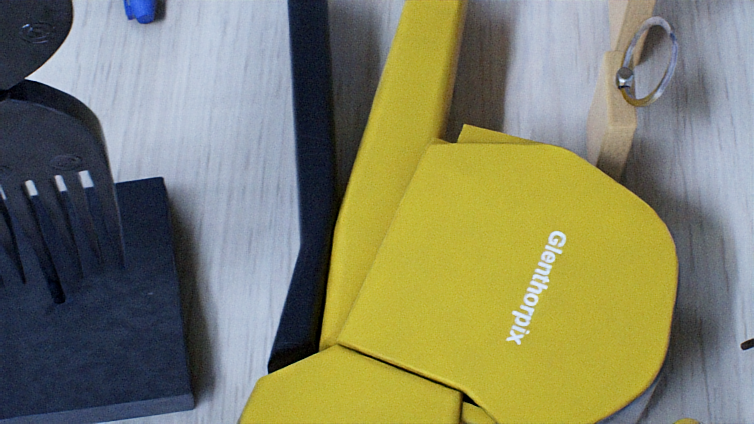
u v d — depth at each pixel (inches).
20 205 18.74
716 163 23.58
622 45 23.72
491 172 21.65
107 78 24.18
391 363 20.57
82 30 24.54
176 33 24.51
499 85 24.13
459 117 23.90
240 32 24.52
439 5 23.05
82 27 24.57
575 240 21.22
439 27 22.90
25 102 16.81
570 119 23.89
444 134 22.88
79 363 21.55
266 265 22.87
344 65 24.27
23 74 16.34
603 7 24.74
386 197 21.75
